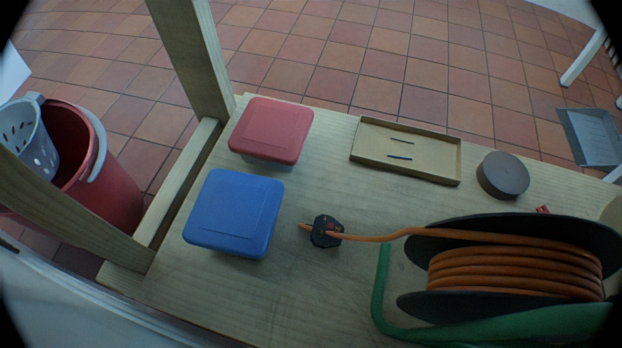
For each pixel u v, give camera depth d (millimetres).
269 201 417
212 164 524
